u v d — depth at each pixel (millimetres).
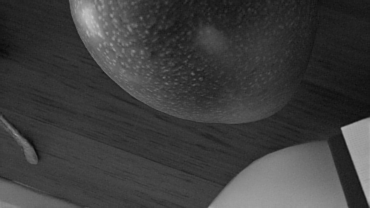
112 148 277
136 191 311
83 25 113
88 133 272
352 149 56
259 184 173
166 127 243
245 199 171
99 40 111
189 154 256
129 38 105
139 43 105
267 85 119
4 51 235
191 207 305
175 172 276
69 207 401
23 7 206
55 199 404
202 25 102
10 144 314
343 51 171
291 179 165
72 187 338
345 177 54
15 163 336
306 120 206
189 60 106
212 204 192
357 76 178
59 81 241
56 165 318
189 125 236
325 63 178
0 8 211
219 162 254
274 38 110
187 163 264
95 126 264
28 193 405
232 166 253
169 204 311
